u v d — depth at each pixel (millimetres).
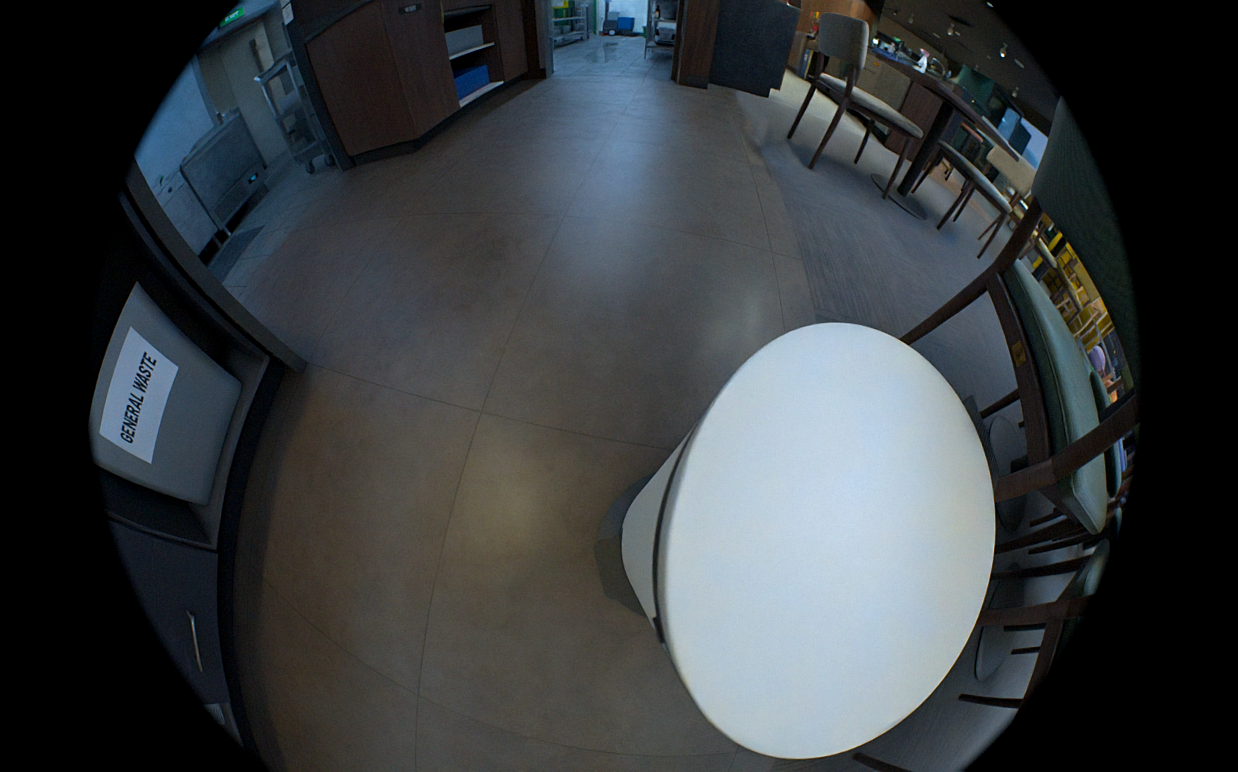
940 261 928
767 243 828
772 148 1200
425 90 962
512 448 554
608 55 2460
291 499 460
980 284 311
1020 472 164
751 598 96
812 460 120
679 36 1428
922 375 144
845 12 2316
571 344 654
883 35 3024
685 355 647
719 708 76
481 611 418
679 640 94
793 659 81
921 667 62
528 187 931
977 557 85
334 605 373
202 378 314
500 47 1288
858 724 56
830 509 109
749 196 946
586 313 690
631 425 579
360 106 864
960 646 61
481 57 1339
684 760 276
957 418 130
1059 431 112
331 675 284
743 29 1326
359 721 239
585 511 509
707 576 103
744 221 871
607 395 605
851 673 72
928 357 671
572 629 415
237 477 419
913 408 131
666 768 267
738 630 91
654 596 129
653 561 138
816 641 83
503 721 314
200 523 269
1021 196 540
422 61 833
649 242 802
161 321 170
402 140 1089
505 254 777
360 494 491
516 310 692
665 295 718
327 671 286
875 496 110
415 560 448
